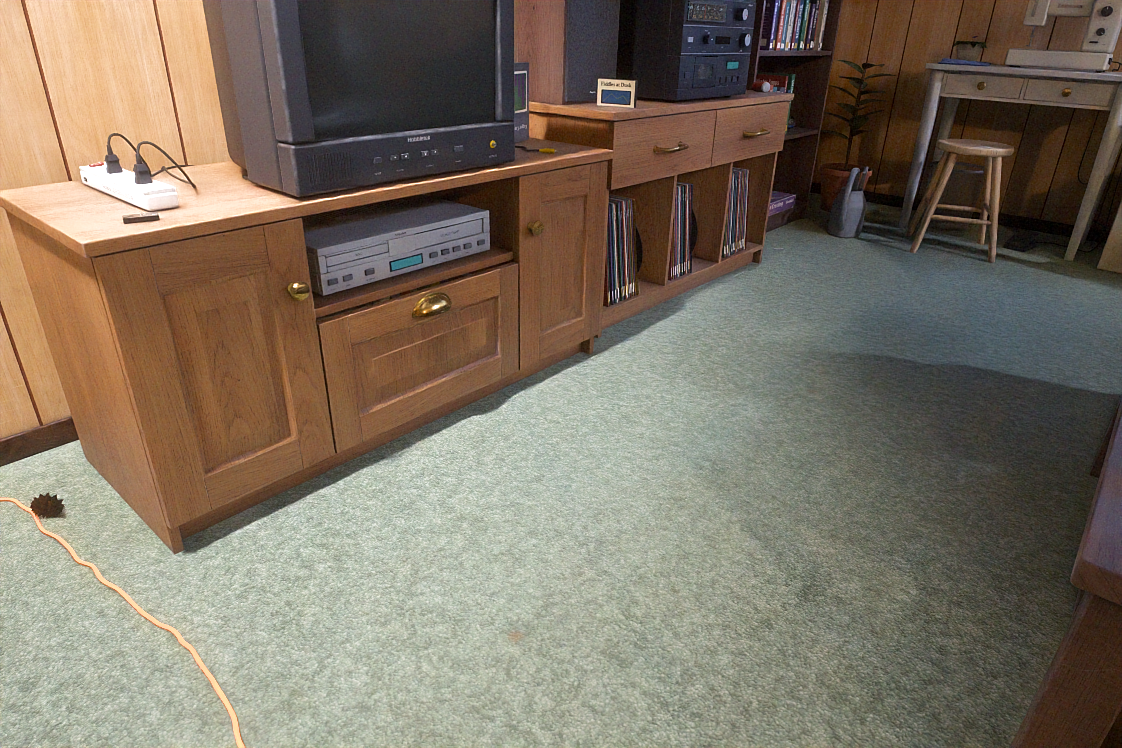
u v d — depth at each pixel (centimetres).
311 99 114.1
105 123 138.4
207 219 105.3
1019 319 231.8
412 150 130.7
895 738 91.8
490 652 103.3
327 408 133.2
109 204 112.7
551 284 173.1
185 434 113.2
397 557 121.2
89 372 118.6
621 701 96.2
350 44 115.8
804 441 158.9
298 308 121.9
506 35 139.0
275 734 90.3
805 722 93.8
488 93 141.8
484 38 136.5
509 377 179.2
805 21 293.4
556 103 192.2
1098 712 66.6
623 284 213.7
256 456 124.6
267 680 97.7
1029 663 103.3
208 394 114.5
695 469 147.8
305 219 145.2
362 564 119.4
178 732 90.0
